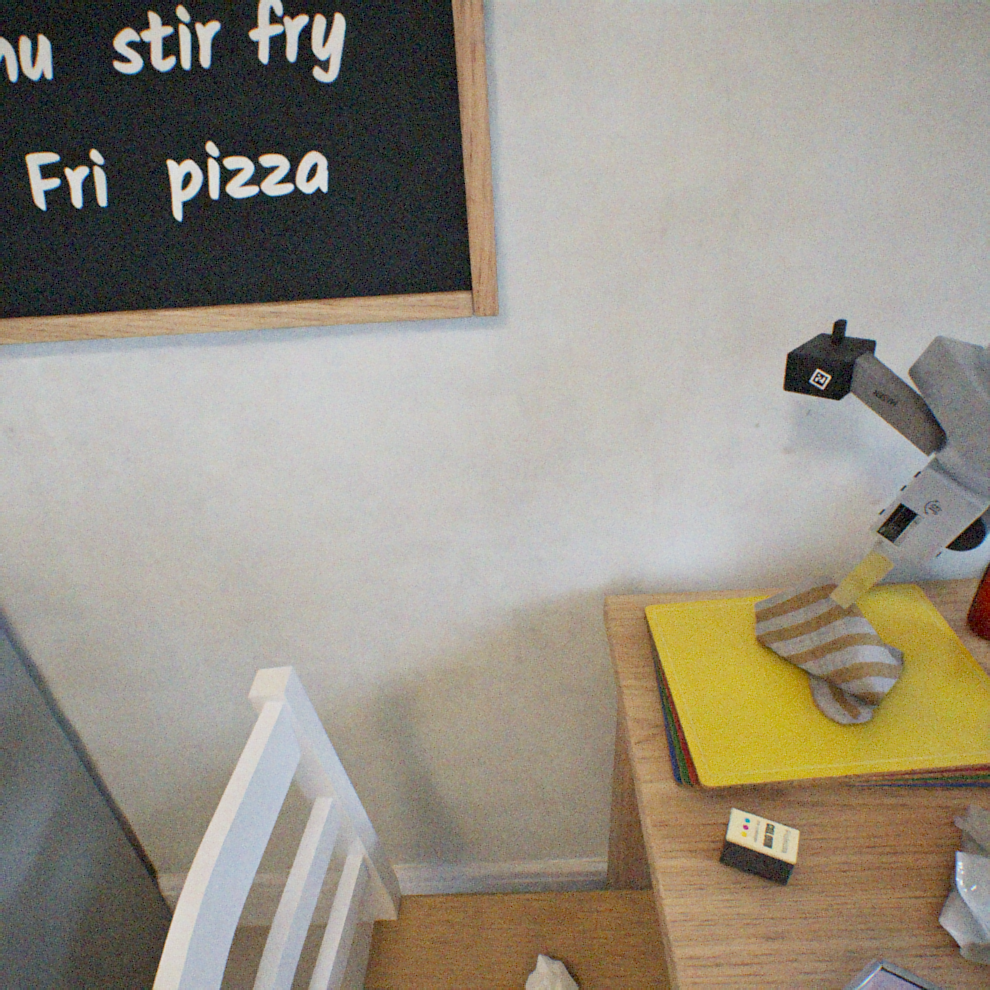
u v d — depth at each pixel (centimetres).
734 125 60.2
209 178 60.7
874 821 61.9
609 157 61.5
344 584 88.3
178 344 70.8
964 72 58.1
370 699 100.0
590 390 73.8
